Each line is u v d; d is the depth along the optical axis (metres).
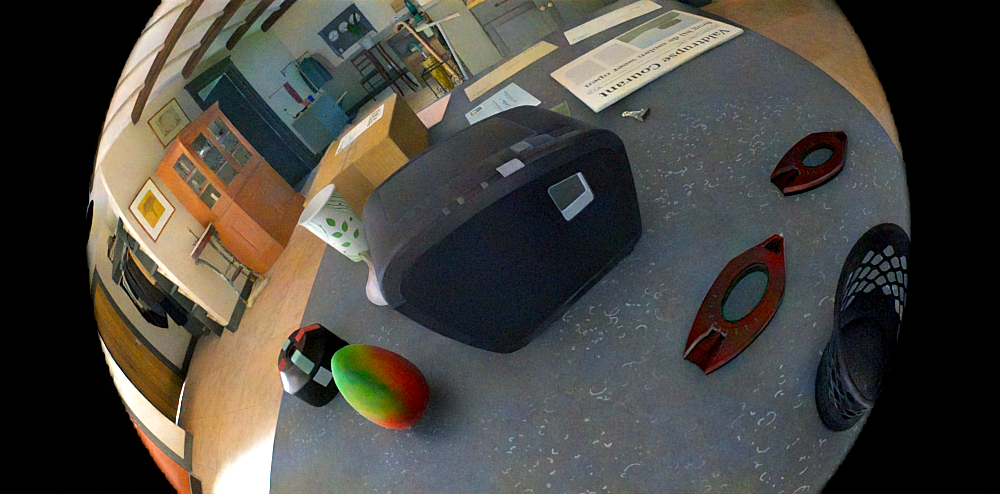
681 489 0.163
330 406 0.380
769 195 0.254
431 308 0.246
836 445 0.102
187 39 2.476
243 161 3.974
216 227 3.179
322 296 0.565
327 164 0.652
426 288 0.238
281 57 5.546
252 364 2.409
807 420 0.137
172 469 1.711
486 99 0.727
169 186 2.758
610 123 0.442
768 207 0.248
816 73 0.284
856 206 0.186
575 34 0.730
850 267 0.112
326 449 0.335
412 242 0.222
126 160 2.135
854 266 0.115
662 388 0.217
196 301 2.839
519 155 0.236
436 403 0.309
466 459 0.256
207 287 2.971
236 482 1.560
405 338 0.389
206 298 2.907
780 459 0.133
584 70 0.565
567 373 0.265
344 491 0.284
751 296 0.218
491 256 0.247
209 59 3.757
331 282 0.578
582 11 2.305
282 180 4.025
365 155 0.541
